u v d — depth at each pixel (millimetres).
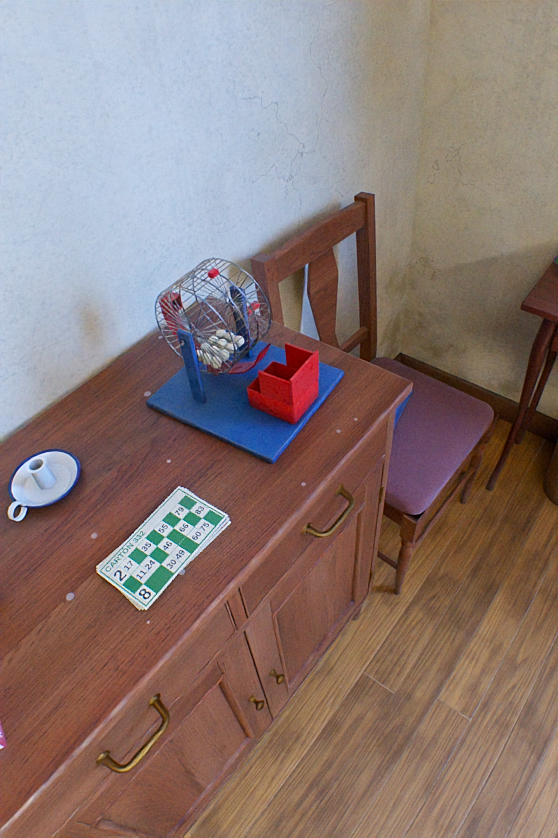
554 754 1229
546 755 1230
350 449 786
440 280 1849
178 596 640
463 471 1689
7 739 528
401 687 1382
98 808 657
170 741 773
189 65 833
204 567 666
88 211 813
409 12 1240
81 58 688
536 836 1106
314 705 1365
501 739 1268
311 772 1251
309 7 977
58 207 769
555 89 1248
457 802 1178
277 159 1109
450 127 1491
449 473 1315
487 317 1816
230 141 982
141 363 954
